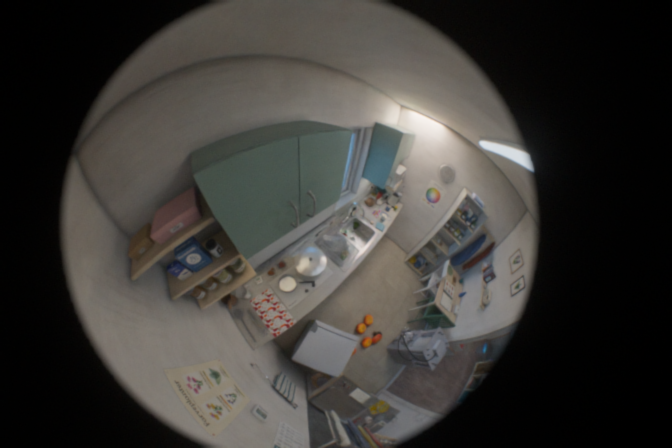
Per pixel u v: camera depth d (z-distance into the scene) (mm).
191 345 331
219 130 401
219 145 352
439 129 843
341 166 572
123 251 228
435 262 1600
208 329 559
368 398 440
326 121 699
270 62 285
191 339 363
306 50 223
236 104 366
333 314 1760
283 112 515
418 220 1852
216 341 532
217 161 255
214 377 265
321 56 273
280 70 337
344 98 631
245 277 810
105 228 139
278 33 103
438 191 1320
